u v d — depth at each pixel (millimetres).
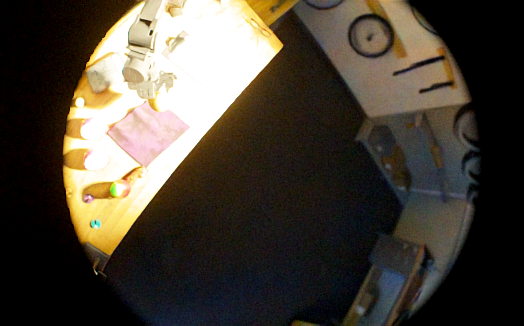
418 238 3049
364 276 3113
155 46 432
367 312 2607
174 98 763
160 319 1476
